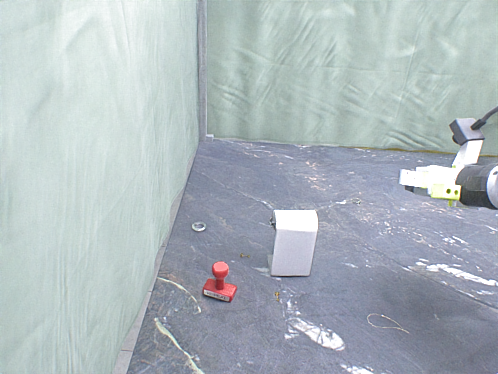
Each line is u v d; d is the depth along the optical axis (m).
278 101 1.181
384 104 1.176
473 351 0.634
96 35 0.417
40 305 0.331
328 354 0.617
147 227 0.667
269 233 0.858
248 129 1.222
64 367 0.388
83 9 0.384
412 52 1.098
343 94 1.170
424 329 0.667
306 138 1.236
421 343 0.643
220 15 1.065
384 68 1.125
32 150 0.311
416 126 1.207
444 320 0.685
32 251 0.314
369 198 1.000
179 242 0.818
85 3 0.386
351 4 1.047
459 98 1.165
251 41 1.093
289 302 0.700
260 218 0.902
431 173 0.552
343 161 1.161
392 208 0.968
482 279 0.776
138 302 0.652
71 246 0.401
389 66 1.122
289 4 1.046
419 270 0.788
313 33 1.075
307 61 1.113
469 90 1.150
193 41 1.028
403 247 0.846
